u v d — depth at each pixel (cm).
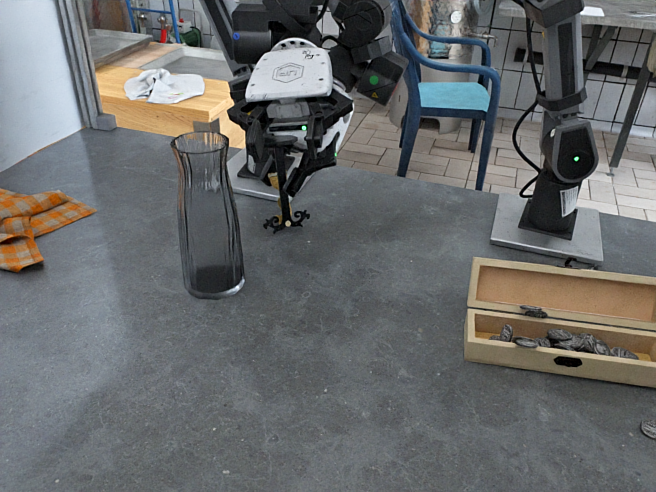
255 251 84.1
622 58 351.9
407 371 64.9
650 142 358.9
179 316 71.6
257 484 52.6
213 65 283.7
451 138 355.1
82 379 62.5
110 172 103.8
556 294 69.4
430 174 312.6
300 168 85.5
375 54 83.9
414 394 62.1
